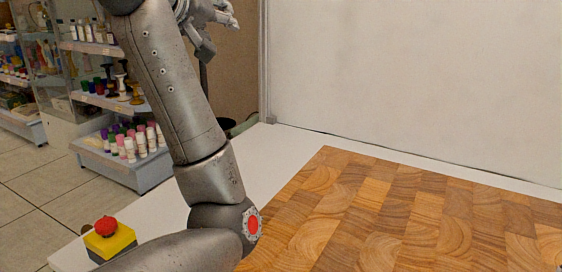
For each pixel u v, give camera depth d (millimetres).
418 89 928
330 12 972
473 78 841
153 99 364
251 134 1112
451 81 873
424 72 903
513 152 862
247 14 1642
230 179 397
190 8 423
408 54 902
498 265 591
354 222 709
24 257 1503
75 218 1784
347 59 999
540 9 720
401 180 862
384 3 887
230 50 1774
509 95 820
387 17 898
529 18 737
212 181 384
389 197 793
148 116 2334
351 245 646
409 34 881
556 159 807
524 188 831
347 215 731
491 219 714
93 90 2120
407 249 634
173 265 302
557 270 533
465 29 809
